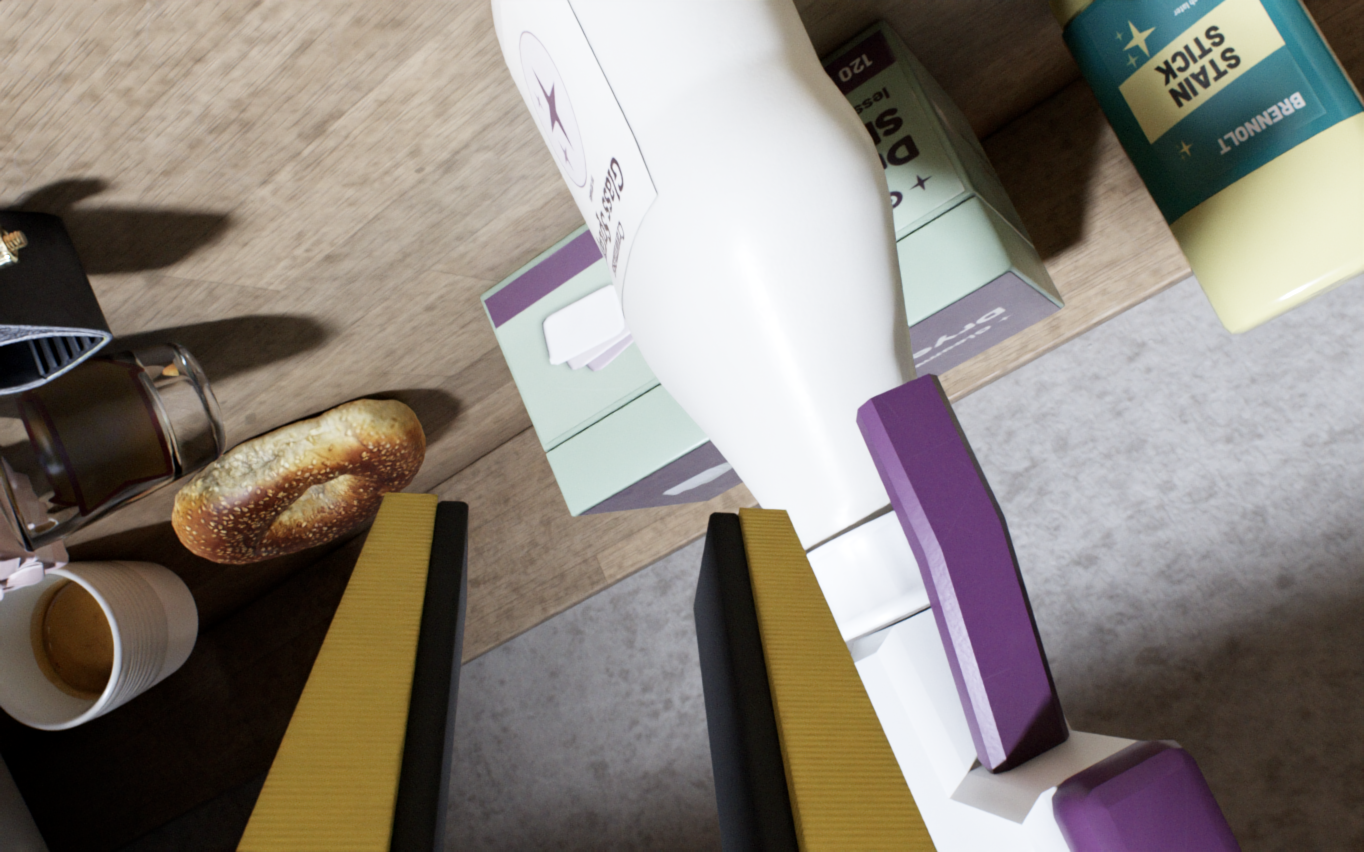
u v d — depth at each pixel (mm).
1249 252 349
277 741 669
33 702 464
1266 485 448
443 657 64
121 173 257
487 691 620
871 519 207
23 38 209
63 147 240
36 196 251
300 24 237
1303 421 442
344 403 446
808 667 66
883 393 185
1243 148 347
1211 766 458
